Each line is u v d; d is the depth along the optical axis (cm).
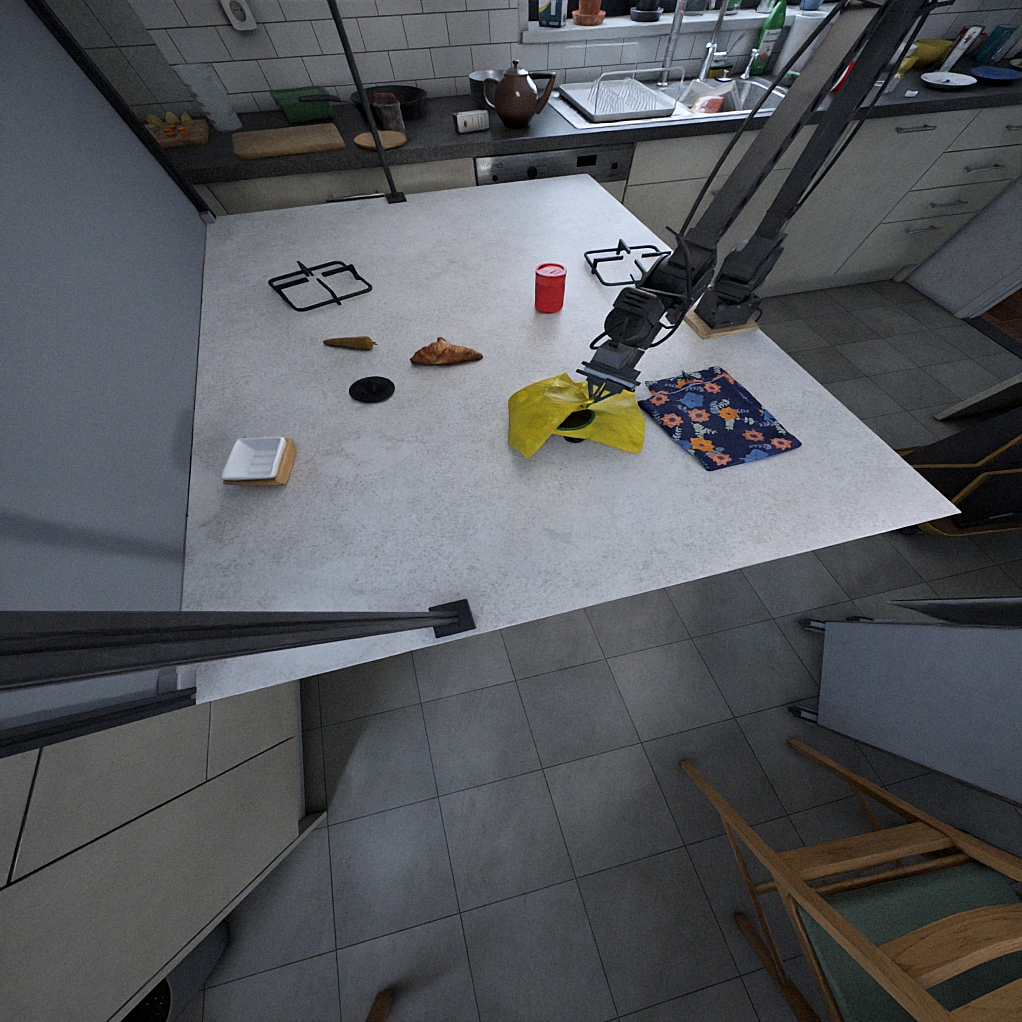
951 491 125.6
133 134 88.1
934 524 126.5
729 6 130.1
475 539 57.8
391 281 92.5
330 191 118.8
